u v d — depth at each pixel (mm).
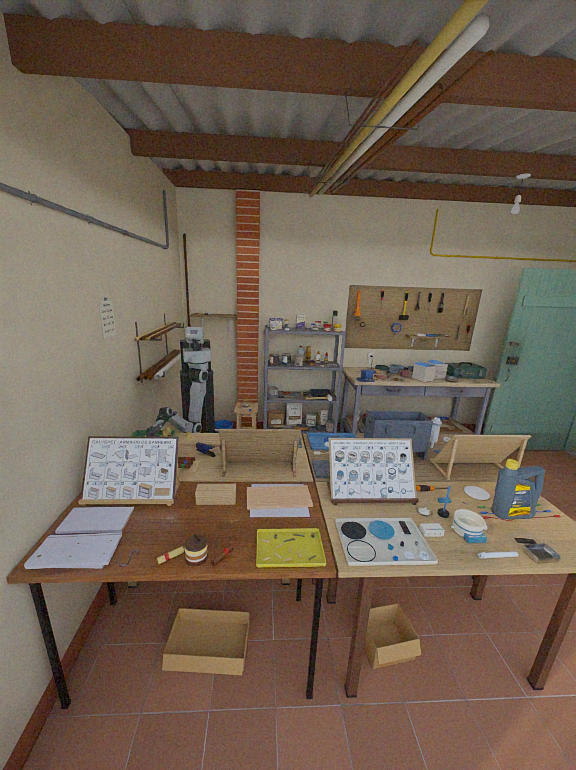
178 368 3611
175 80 1242
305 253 3644
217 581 2110
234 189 3397
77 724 1413
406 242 3662
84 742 1359
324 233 3591
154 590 2034
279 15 1159
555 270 3333
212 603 1965
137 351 2413
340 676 1620
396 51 1225
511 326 3491
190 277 3660
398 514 1574
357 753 1355
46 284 1386
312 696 1525
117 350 2078
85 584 1736
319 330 3692
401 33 1150
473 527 1406
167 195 3102
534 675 1590
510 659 1720
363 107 1806
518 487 1510
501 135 2097
